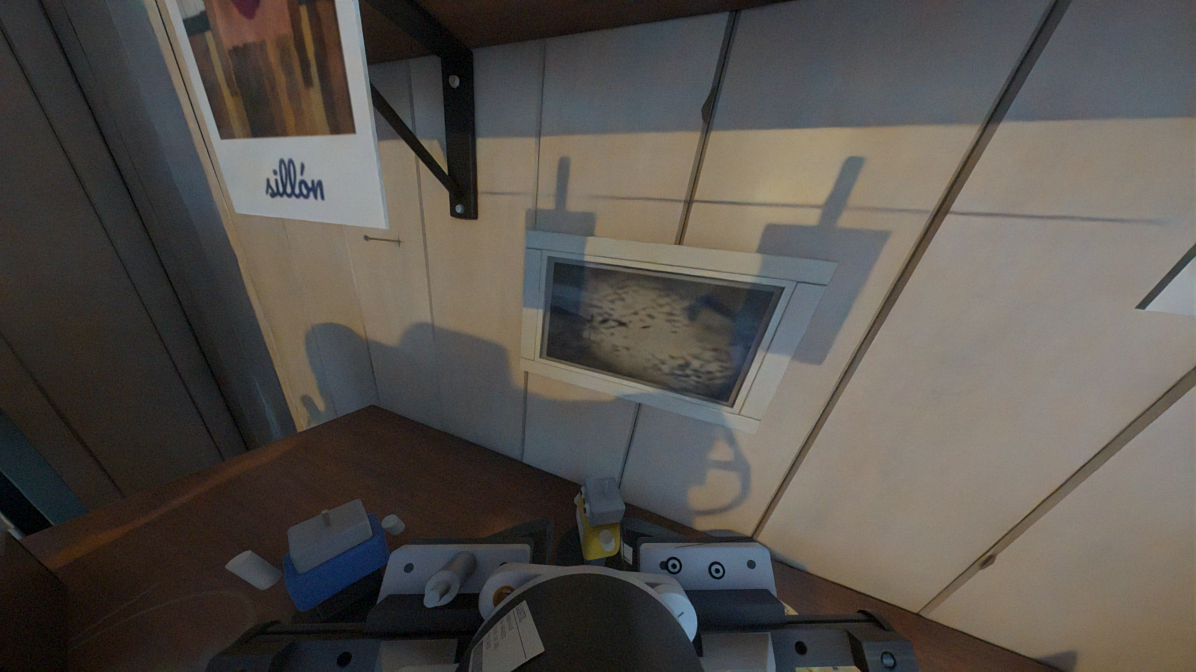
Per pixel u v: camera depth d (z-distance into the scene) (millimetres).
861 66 124
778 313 150
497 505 241
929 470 165
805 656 76
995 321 135
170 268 454
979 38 111
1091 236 117
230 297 411
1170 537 138
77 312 409
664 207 170
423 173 223
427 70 195
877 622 81
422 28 159
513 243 215
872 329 155
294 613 160
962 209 127
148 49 295
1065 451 142
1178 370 120
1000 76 112
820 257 151
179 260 432
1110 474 138
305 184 57
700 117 150
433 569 87
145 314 459
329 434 301
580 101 167
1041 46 107
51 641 129
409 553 88
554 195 191
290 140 55
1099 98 106
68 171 377
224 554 184
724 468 213
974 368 143
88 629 145
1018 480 152
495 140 194
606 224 185
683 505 239
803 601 195
